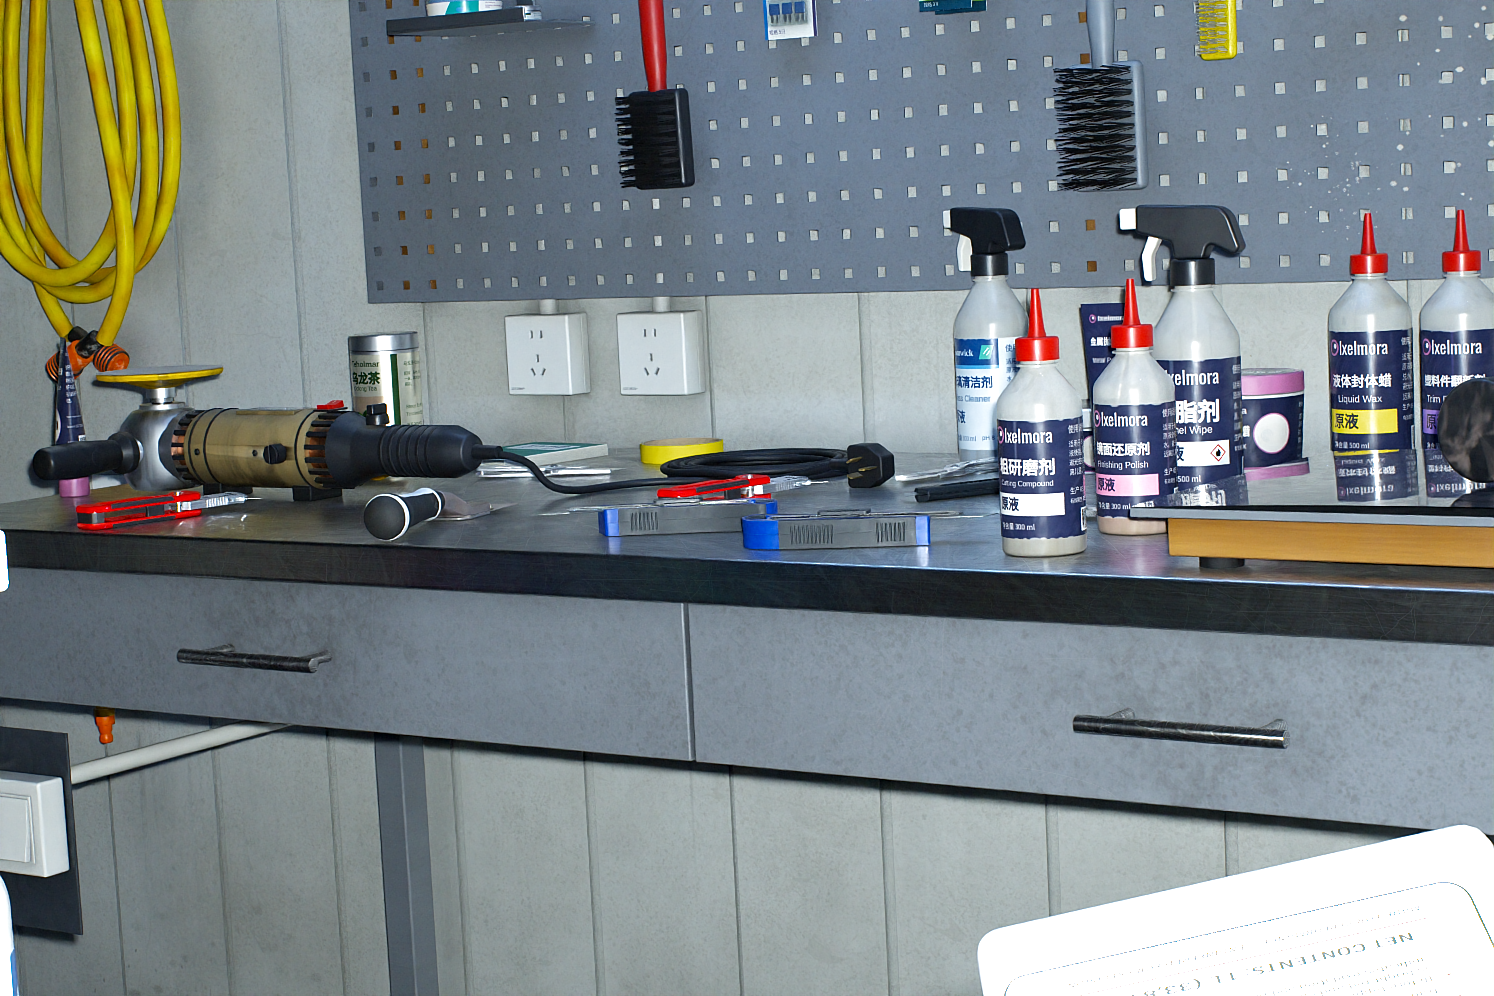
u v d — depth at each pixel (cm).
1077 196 257.7
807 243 275.0
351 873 327.3
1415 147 239.1
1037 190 260.0
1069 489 195.1
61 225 341.3
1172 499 188.7
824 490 244.5
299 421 255.8
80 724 350.6
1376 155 241.1
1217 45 243.0
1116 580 185.2
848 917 288.1
